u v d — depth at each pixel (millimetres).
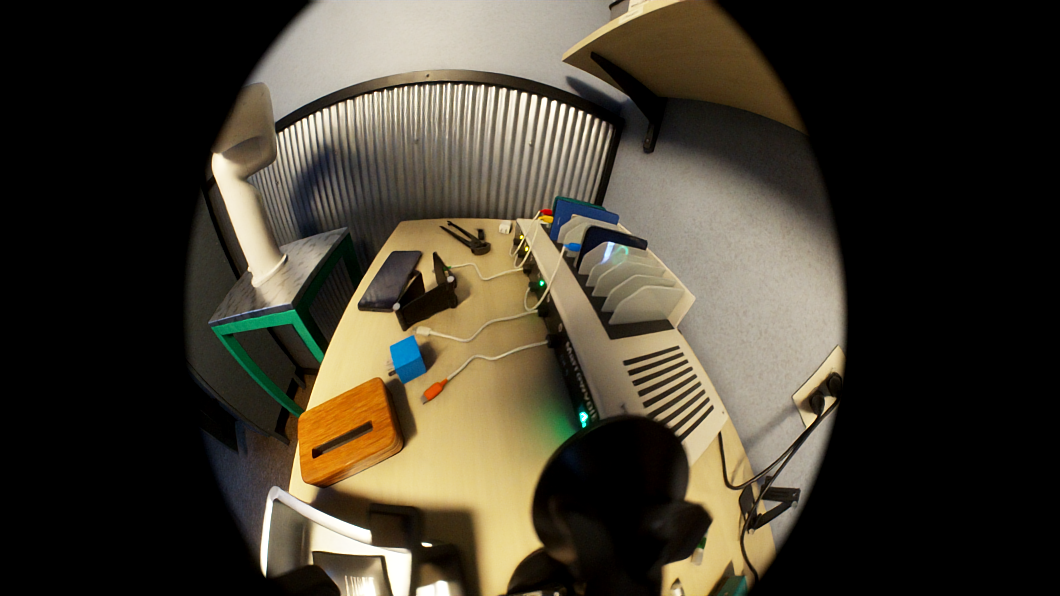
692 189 272
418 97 320
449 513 118
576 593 62
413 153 414
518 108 399
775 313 126
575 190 580
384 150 380
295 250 295
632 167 441
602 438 57
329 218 429
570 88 378
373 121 317
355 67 203
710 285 265
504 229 480
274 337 603
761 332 153
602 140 474
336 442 112
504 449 166
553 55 310
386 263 319
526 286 344
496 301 305
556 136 463
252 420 304
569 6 199
